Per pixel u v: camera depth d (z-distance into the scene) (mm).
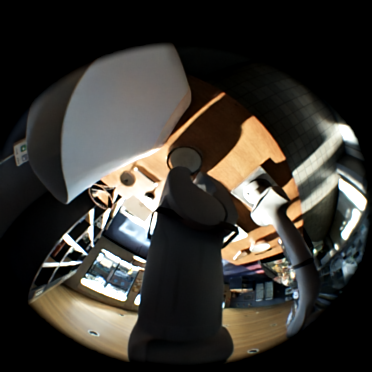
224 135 232
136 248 3505
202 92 145
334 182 488
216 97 150
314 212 997
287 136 584
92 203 610
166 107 108
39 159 80
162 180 380
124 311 1695
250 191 297
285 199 169
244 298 4406
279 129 575
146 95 56
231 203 102
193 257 60
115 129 70
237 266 2988
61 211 413
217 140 248
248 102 487
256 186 278
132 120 80
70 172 54
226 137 235
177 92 85
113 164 114
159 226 79
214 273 56
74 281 1607
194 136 254
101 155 80
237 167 287
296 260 94
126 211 1851
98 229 1612
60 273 645
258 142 214
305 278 55
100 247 3154
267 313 1381
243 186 311
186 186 99
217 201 96
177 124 236
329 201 712
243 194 329
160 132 172
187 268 55
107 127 59
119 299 2179
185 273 52
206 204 88
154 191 422
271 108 429
